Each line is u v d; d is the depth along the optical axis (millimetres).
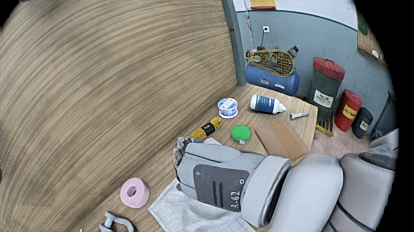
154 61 239
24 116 100
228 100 371
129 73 218
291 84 1162
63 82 141
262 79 1458
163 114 312
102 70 182
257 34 1325
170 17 207
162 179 288
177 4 196
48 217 162
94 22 127
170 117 329
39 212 141
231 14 272
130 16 161
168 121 330
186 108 352
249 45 1562
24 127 104
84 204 243
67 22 93
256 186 53
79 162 211
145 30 194
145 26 189
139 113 269
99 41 153
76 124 185
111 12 135
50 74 117
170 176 288
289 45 1077
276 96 366
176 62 272
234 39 336
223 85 415
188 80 316
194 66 309
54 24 77
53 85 129
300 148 220
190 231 152
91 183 245
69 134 181
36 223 127
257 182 54
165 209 211
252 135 297
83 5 93
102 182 265
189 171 92
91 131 212
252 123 322
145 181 297
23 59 62
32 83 96
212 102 413
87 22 119
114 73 200
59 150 172
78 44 130
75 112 177
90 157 226
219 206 78
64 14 80
